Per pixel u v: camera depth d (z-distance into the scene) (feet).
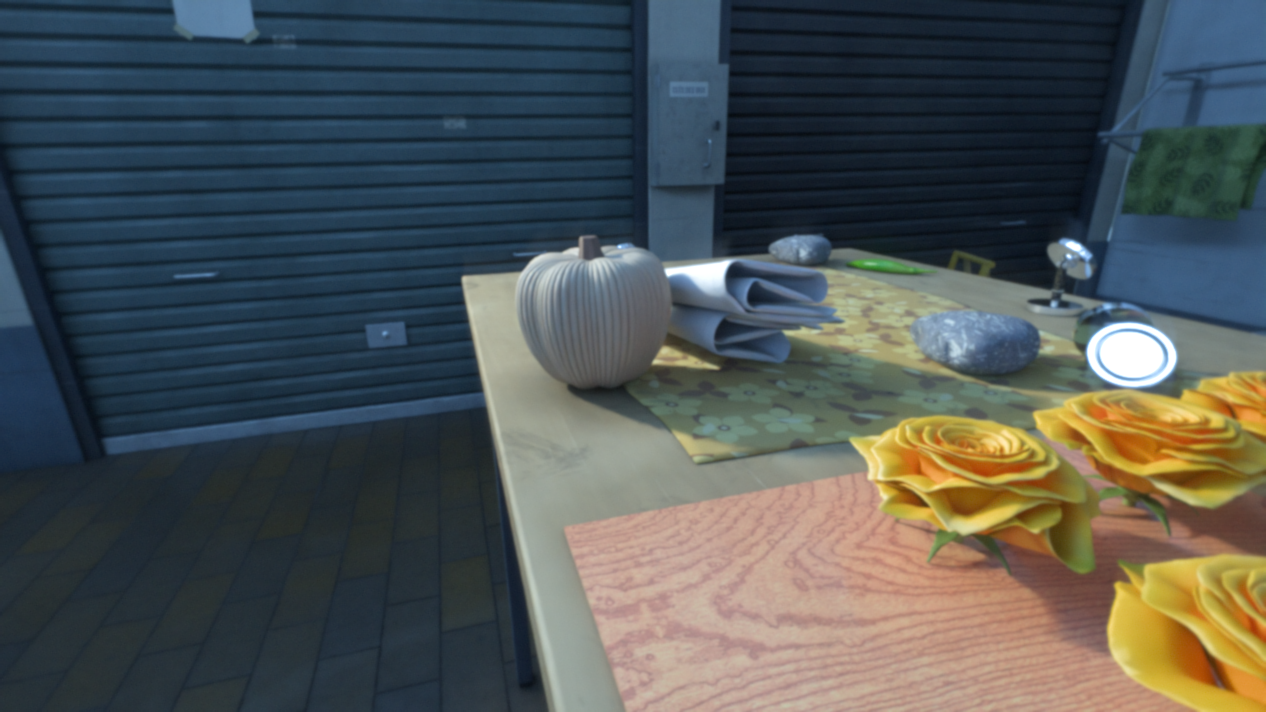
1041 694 0.620
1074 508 0.737
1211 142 7.281
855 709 0.608
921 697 0.620
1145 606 0.576
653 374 1.567
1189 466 0.794
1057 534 0.726
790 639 0.698
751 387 1.470
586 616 0.752
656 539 0.886
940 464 0.764
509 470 1.111
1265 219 8.111
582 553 0.858
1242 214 8.339
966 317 1.540
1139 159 8.017
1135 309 1.483
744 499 0.983
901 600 0.754
